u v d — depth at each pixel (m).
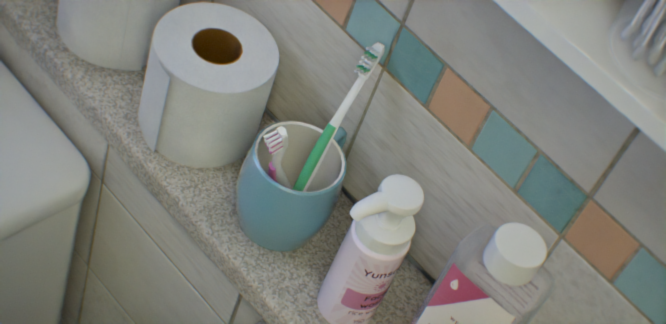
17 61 1.097
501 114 0.818
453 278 0.758
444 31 0.824
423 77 0.862
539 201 0.824
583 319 0.840
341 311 0.880
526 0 0.592
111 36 0.986
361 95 0.926
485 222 0.877
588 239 0.803
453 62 0.830
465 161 0.865
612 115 0.741
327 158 0.929
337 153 0.909
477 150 0.851
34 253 1.063
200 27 0.939
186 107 0.913
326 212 0.897
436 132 0.876
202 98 0.901
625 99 0.568
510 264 0.722
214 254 0.932
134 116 0.988
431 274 0.955
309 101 0.982
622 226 0.776
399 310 0.927
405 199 0.794
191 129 0.930
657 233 0.754
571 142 0.778
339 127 0.936
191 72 0.902
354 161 0.970
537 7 0.591
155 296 1.085
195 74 0.902
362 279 0.844
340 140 0.949
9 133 1.036
